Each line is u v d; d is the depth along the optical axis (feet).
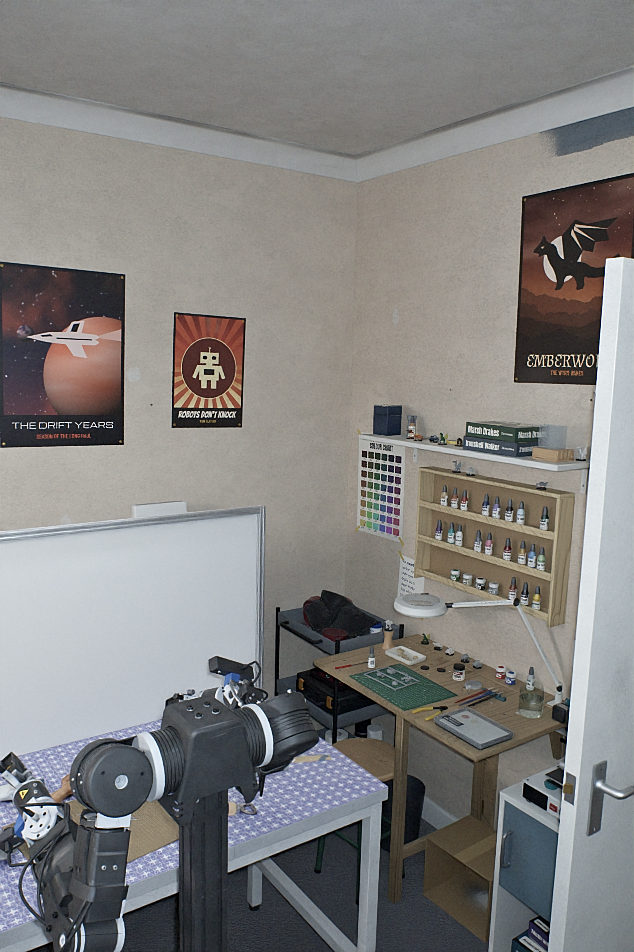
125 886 3.640
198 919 4.086
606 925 5.206
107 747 3.725
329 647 9.404
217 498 9.794
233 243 9.415
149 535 7.070
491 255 8.473
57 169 8.129
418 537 9.422
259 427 9.997
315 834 5.993
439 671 8.714
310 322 10.212
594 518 4.534
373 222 10.103
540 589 8.199
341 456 10.821
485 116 8.127
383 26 6.029
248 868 8.208
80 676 6.880
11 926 4.658
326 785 6.337
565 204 7.625
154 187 8.754
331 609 10.228
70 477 8.684
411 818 9.169
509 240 8.249
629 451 4.552
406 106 7.945
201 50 6.602
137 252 8.752
